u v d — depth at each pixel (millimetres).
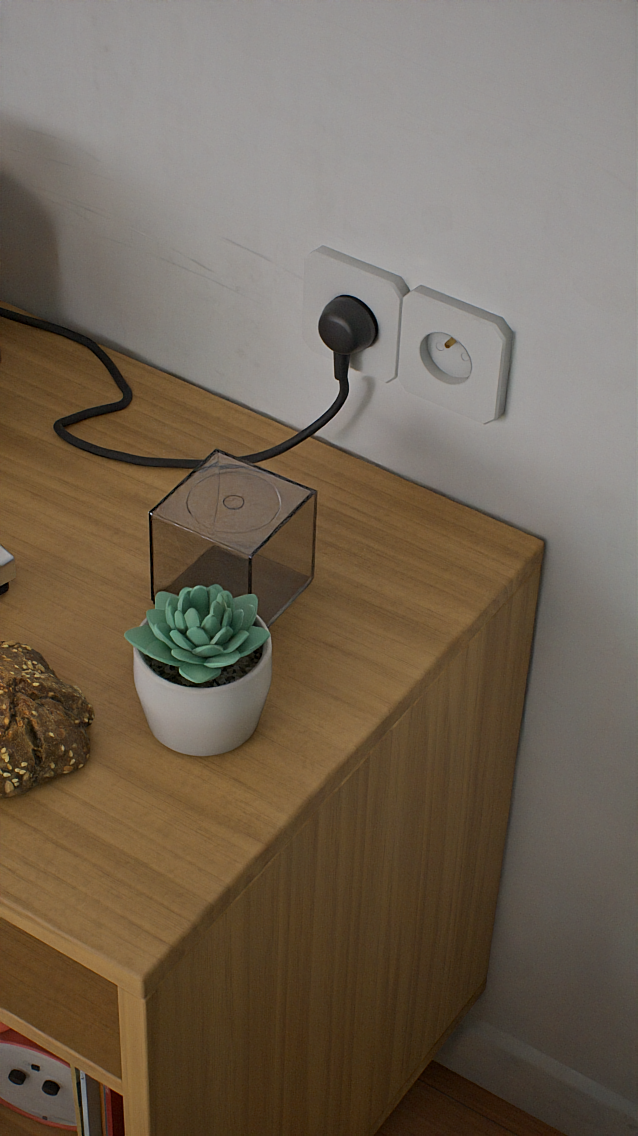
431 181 1393
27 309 1692
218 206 1513
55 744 1329
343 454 1569
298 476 1551
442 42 1327
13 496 1528
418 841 1537
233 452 1568
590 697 1577
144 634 1328
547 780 1655
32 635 1428
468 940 1739
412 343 1466
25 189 1616
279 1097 1508
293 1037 1482
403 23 1336
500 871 1737
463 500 1538
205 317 1583
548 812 1675
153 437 1578
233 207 1505
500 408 1460
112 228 1586
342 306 1466
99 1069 1330
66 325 1677
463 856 1639
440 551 1497
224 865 1292
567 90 1295
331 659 1419
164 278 1585
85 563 1480
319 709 1386
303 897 1391
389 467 1562
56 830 1309
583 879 1696
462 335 1436
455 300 1435
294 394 1575
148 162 1528
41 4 1501
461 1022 1881
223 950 1313
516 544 1504
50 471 1548
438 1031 1772
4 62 1554
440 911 1646
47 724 1332
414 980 1661
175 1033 1303
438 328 1445
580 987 1775
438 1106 1900
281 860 1334
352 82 1384
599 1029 1792
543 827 1689
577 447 1449
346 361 1490
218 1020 1353
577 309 1384
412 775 1471
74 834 1307
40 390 1615
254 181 1480
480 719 1544
